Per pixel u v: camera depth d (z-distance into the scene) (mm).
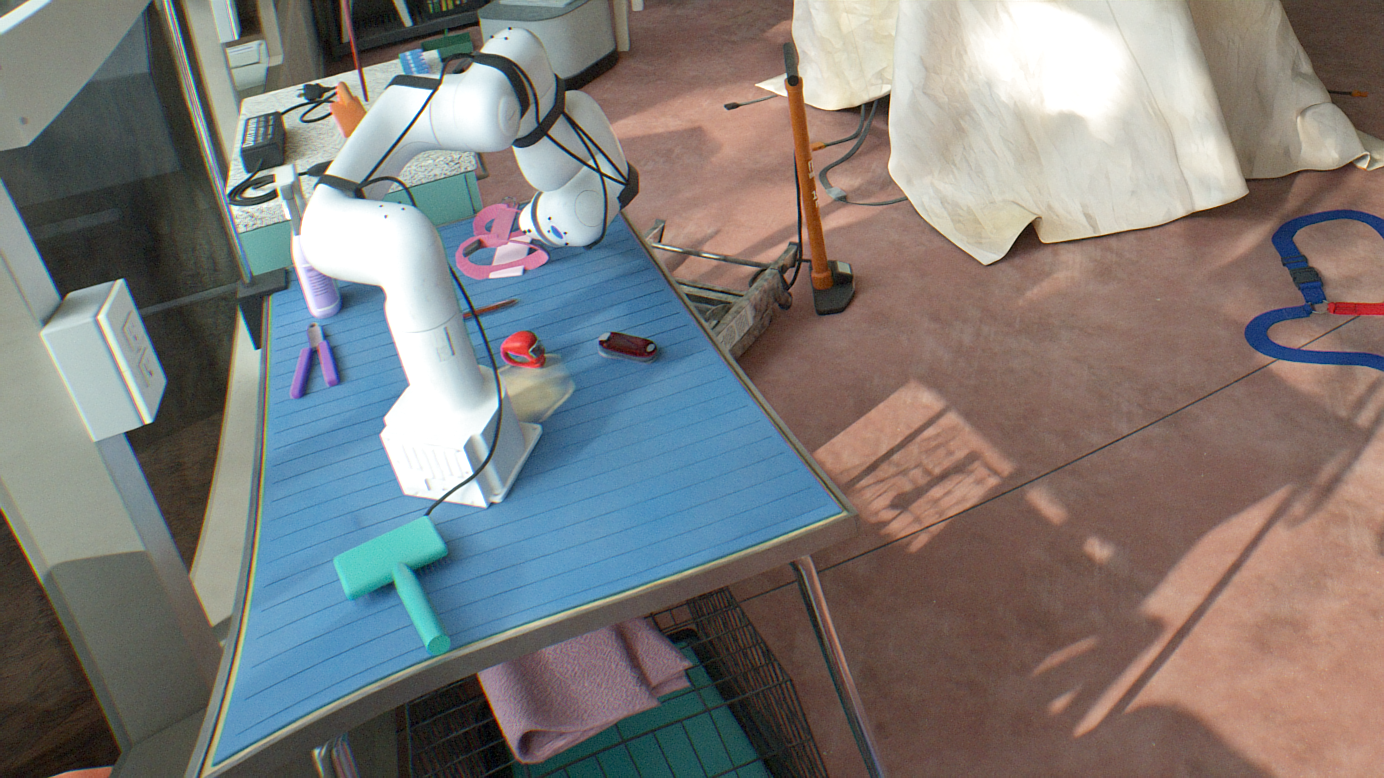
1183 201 3150
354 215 908
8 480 769
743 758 1439
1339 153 3484
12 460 767
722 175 3489
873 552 1985
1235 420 2378
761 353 2596
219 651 914
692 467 1039
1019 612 1852
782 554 952
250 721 695
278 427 1002
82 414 775
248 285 1244
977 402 2446
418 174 1481
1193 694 1668
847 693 1069
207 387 1211
